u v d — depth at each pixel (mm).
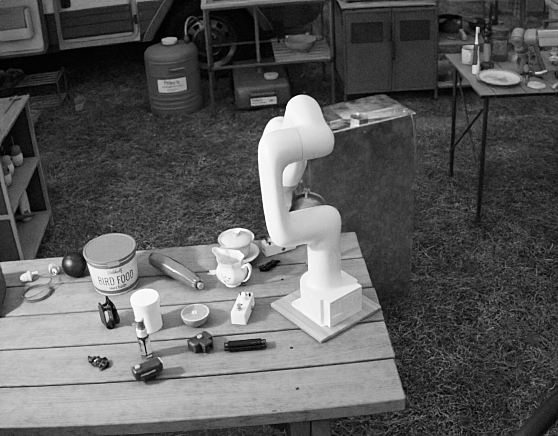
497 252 3416
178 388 1687
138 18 5258
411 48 4837
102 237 2063
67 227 3847
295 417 1620
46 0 5136
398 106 2823
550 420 845
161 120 5017
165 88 4947
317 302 1821
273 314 1911
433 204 3814
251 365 1745
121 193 4137
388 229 2961
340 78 5202
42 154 4679
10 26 4992
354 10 4693
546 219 3637
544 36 2983
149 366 1696
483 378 2690
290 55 4912
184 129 4794
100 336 1863
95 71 6038
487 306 3069
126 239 2047
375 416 2576
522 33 3066
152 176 4271
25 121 3549
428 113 4884
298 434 1665
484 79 3380
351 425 2546
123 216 3913
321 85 5409
